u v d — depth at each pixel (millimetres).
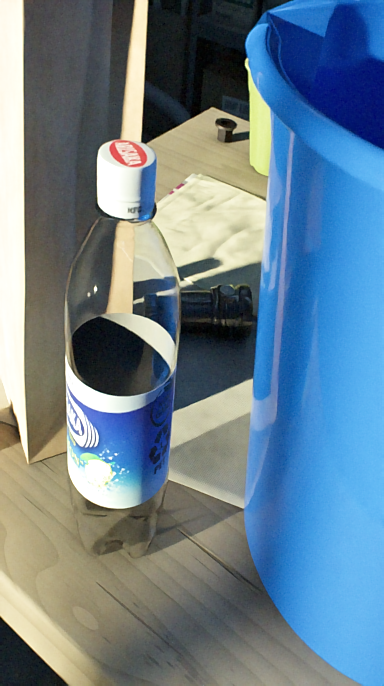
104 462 381
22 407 466
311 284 295
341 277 276
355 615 357
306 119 252
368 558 331
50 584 414
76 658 388
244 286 602
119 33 376
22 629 423
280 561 394
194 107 3274
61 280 436
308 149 275
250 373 581
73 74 372
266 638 401
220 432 524
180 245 726
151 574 426
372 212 251
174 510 465
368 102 425
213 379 571
